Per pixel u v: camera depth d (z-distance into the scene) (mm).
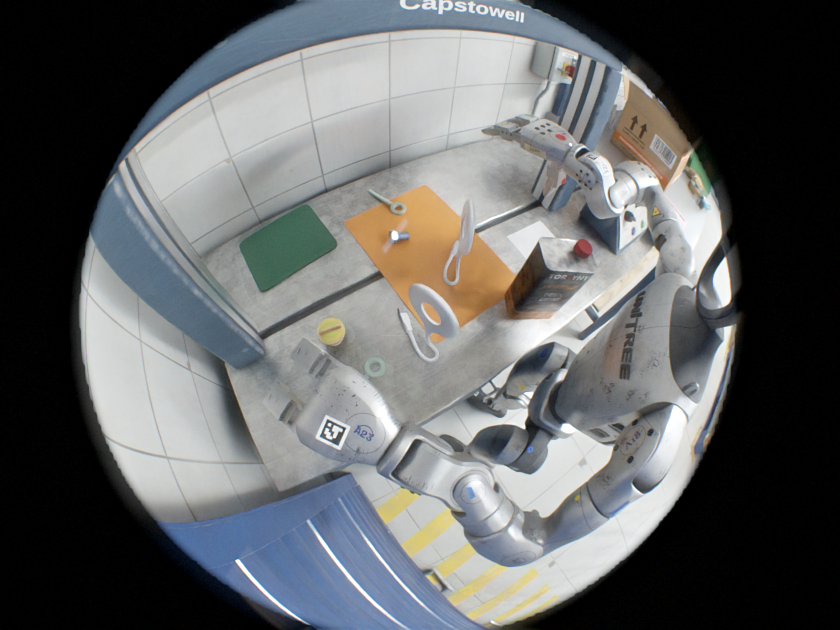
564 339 1448
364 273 664
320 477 1010
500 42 568
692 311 236
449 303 637
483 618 795
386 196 763
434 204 752
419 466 252
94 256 235
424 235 708
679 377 220
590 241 732
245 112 471
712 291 194
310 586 312
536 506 1103
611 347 340
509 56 628
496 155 862
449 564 990
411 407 549
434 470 250
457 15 191
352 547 616
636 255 726
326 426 257
